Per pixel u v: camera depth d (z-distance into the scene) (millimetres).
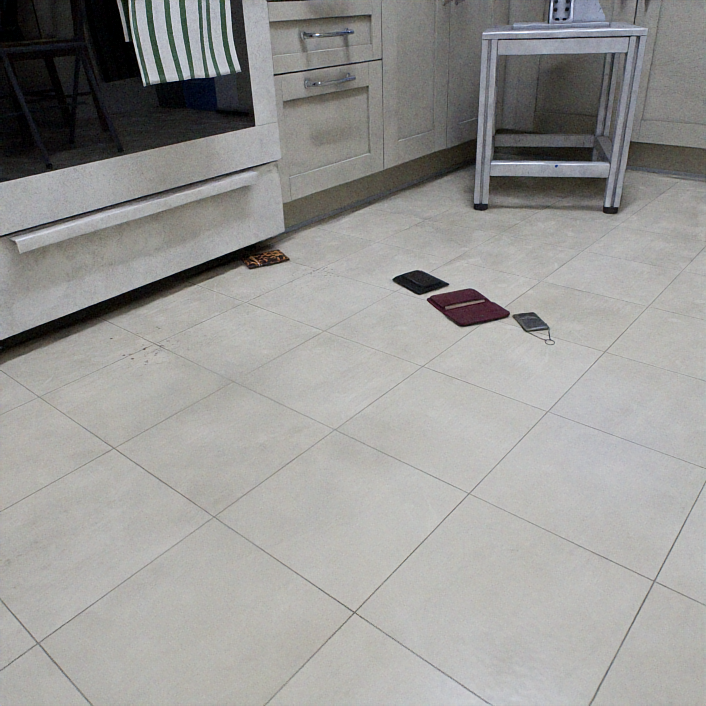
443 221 1794
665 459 855
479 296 1316
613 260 1488
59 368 1142
